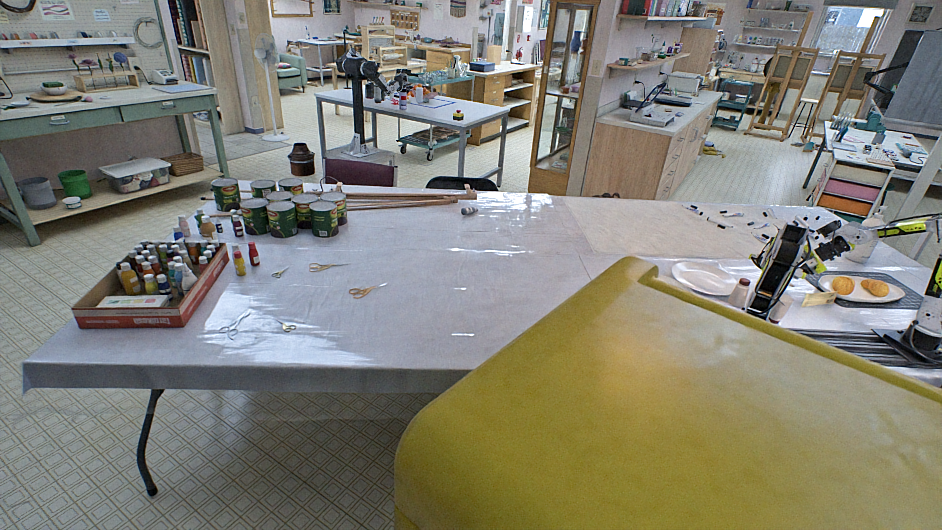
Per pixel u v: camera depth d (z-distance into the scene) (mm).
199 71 5886
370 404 2292
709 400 622
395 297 1782
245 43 5632
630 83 4630
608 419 579
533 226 2417
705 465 530
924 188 3887
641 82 4962
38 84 3566
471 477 510
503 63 6882
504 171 5468
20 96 3403
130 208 3992
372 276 1901
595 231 2409
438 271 1968
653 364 678
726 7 9435
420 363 1476
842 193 3958
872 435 589
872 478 532
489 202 2658
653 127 3857
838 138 4362
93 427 2075
